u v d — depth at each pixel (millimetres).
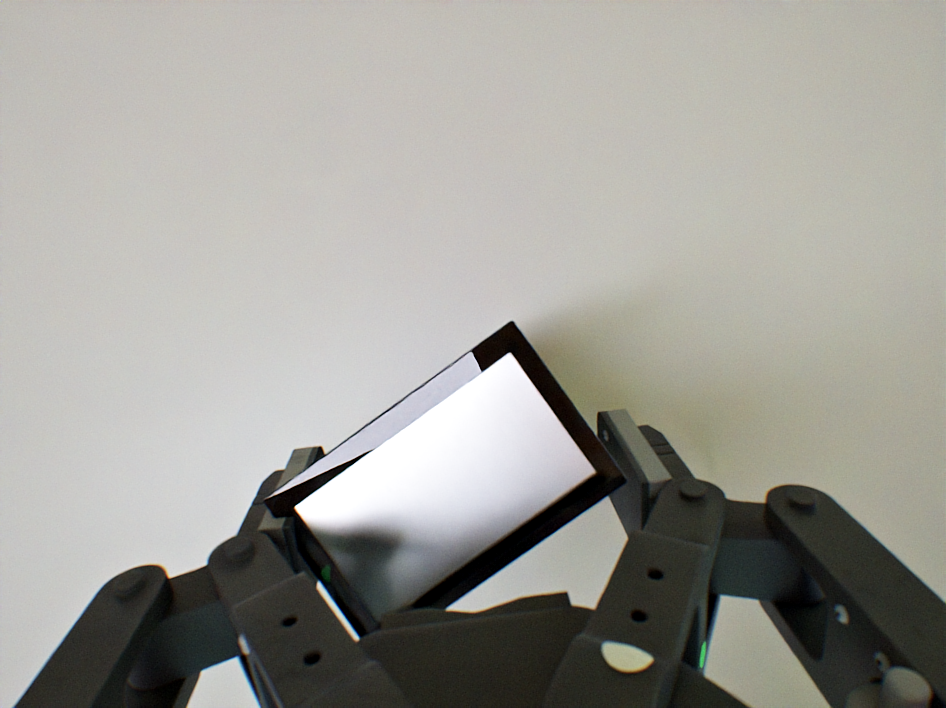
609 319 250
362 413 255
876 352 246
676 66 248
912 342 245
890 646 83
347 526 128
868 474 246
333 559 128
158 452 260
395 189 254
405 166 253
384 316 255
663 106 248
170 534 260
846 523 105
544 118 251
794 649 109
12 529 263
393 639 93
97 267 260
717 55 247
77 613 262
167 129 258
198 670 114
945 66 243
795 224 246
